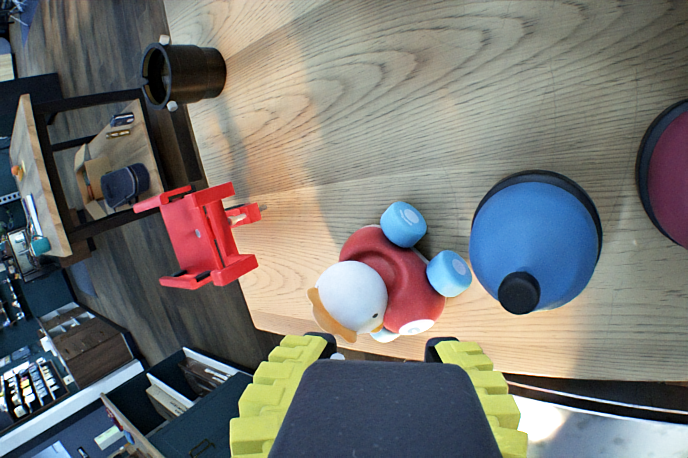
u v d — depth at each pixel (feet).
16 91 8.678
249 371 7.277
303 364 0.365
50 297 17.924
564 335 0.670
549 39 0.518
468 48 0.611
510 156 0.636
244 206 1.019
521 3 0.522
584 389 0.811
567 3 0.475
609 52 0.463
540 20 0.515
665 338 0.527
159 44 0.841
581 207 0.507
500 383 0.307
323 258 1.022
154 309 9.922
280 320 1.255
